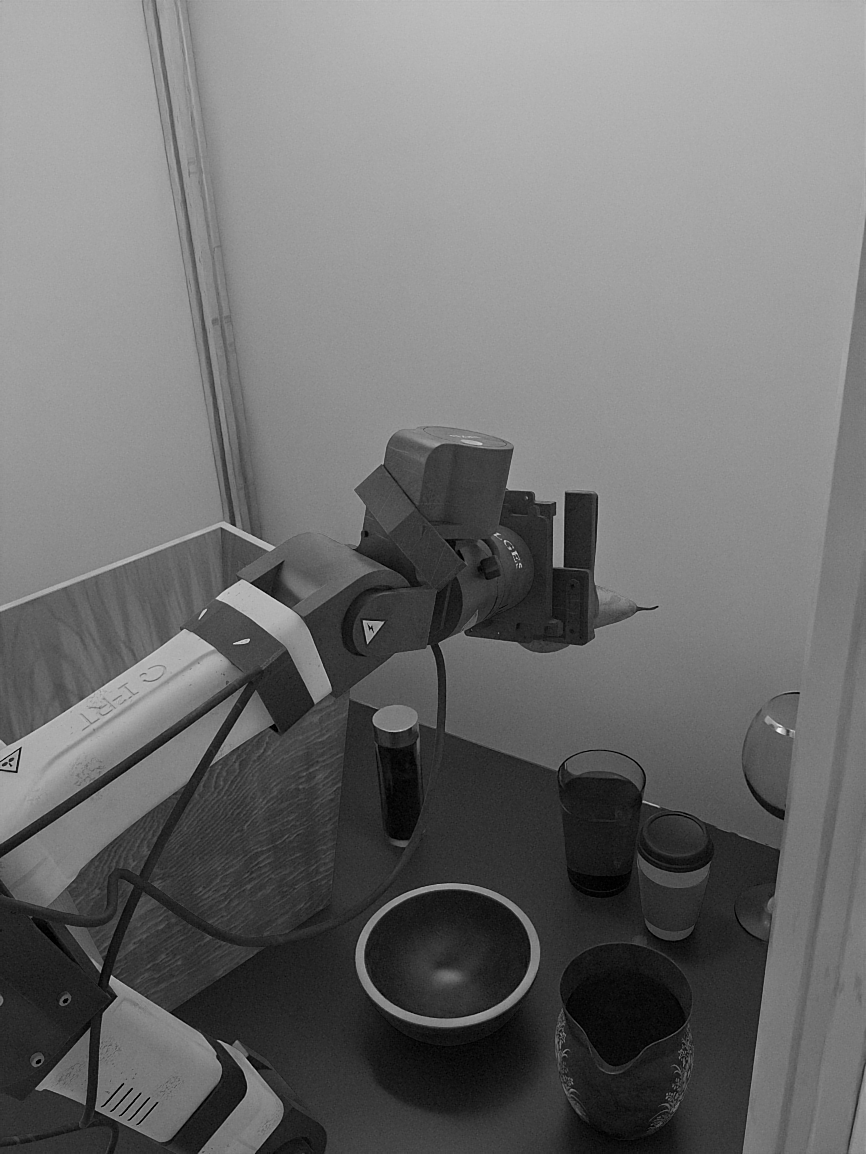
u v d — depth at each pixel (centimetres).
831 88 75.6
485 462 59.1
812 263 81.2
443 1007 90.1
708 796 108.1
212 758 51.1
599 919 99.0
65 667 93.5
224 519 127.5
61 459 106.3
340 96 98.1
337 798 97.0
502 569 65.4
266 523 128.2
